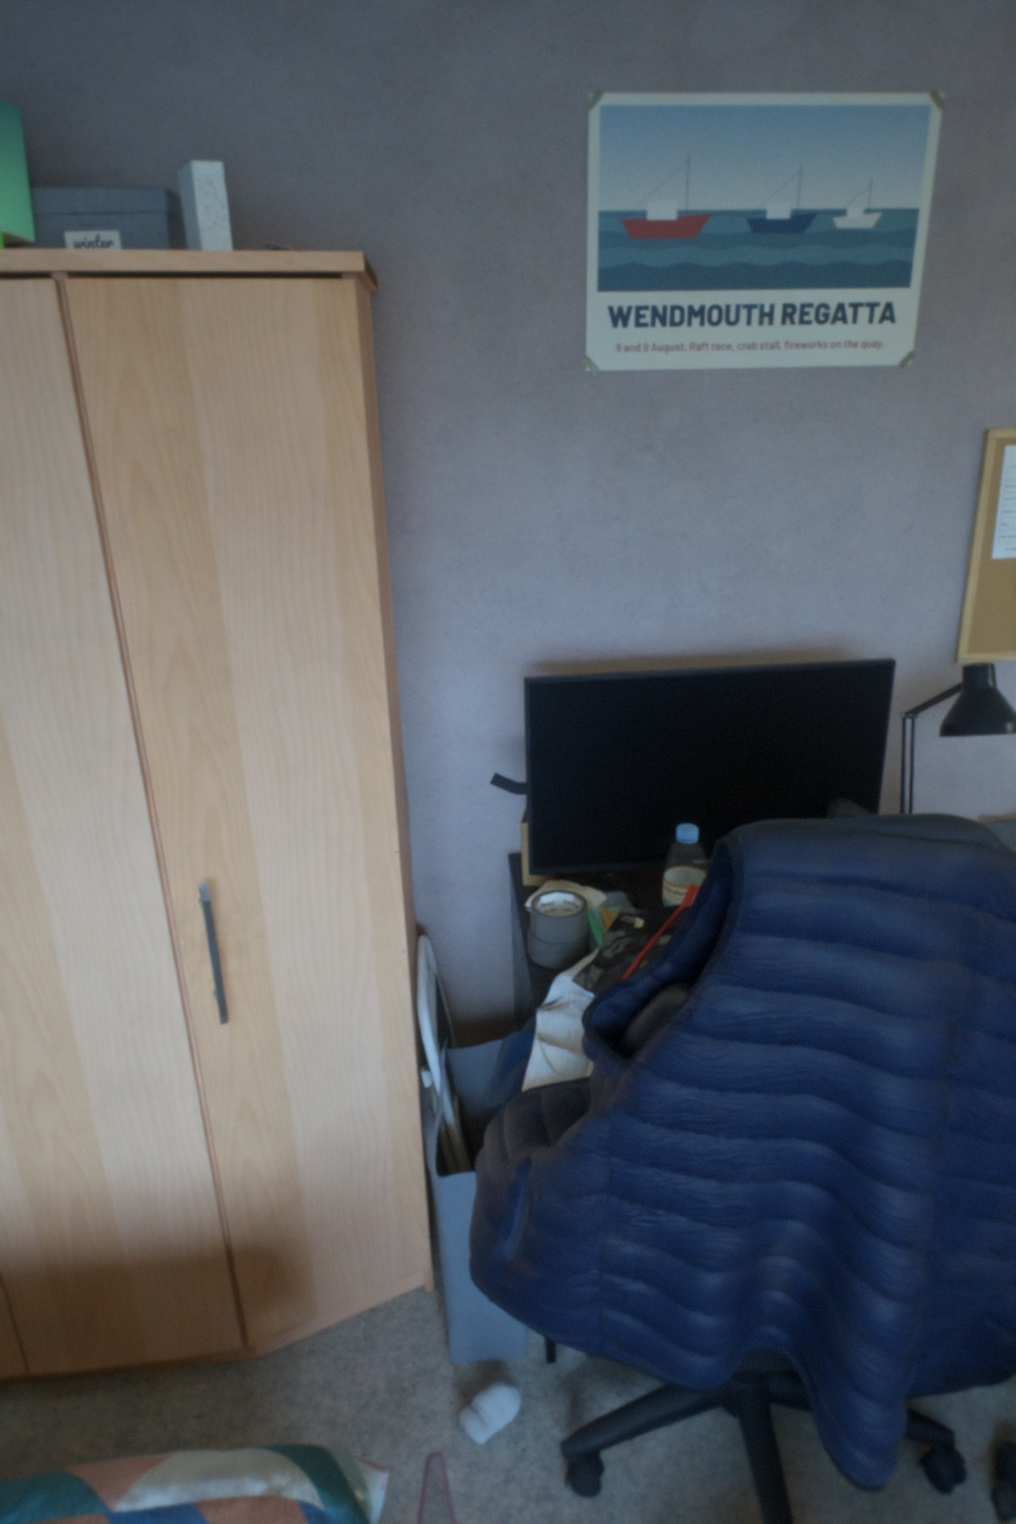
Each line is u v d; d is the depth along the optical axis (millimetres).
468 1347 1847
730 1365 1181
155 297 1227
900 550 1982
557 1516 1615
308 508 1392
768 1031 1025
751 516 1934
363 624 1482
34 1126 1587
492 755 2070
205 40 1593
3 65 1584
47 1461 1721
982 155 1740
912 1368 1082
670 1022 1067
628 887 1981
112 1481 1033
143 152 1641
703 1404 1659
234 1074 1621
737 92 1677
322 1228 1805
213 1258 1727
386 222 1705
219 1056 1598
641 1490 1648
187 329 1254
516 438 1848
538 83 1650
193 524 1329
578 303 1774
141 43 1588
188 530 1329
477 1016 2298
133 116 1622
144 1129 1613
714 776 1801
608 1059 1136
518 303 1767
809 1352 1154
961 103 1709
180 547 1331
